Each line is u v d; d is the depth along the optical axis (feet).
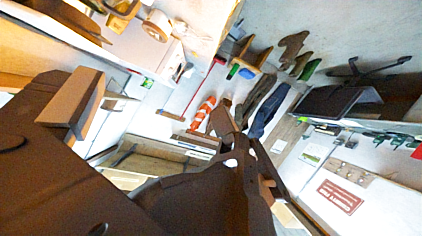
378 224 3.333
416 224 2.902
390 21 2.355
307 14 2.772
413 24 2.276
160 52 1.703
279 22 3.217
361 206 3.745
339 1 2.336
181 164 5.417
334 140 5.340
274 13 3.026
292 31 3.341
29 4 0.682
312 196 4.943
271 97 5.591
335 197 4.341
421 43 2.528
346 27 2.746
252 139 0.304
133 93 3.737
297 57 4.209
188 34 1.408
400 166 3.527
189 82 4.807
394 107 4.193
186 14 1.214
